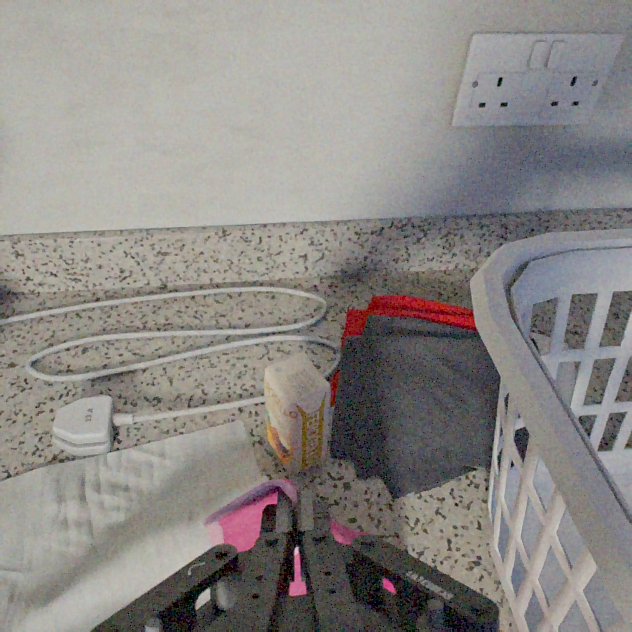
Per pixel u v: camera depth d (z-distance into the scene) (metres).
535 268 0.313
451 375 0.493
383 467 0.444
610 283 0.337
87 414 0.448
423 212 0.600
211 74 0.466
